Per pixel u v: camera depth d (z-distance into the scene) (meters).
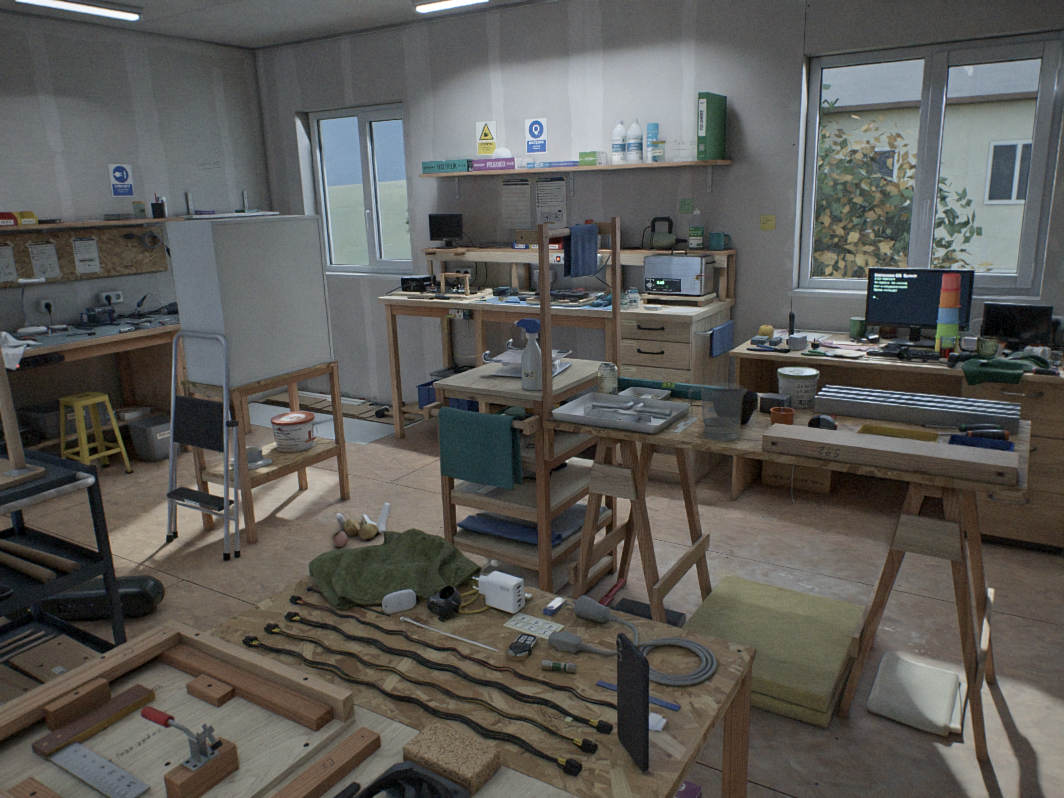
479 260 4.959
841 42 3.792
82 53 4.769
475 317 4.546
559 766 1.029
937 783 2.046
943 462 1.934
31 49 4.530
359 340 5.893
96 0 4.238
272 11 4.635
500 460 2.627
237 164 5.764
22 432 4.341
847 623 2.612
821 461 2.074
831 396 2.519
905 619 2.811
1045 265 3.568
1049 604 2.879
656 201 4.451
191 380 3.569
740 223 4.235
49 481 2.109
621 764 1.033
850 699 2.276
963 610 2.059
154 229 5.252
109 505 4.110
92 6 4.232
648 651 1.276
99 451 4.677
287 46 5.601
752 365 3.916
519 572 3.036
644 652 1.268
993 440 2.116
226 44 5.576
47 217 4.697
